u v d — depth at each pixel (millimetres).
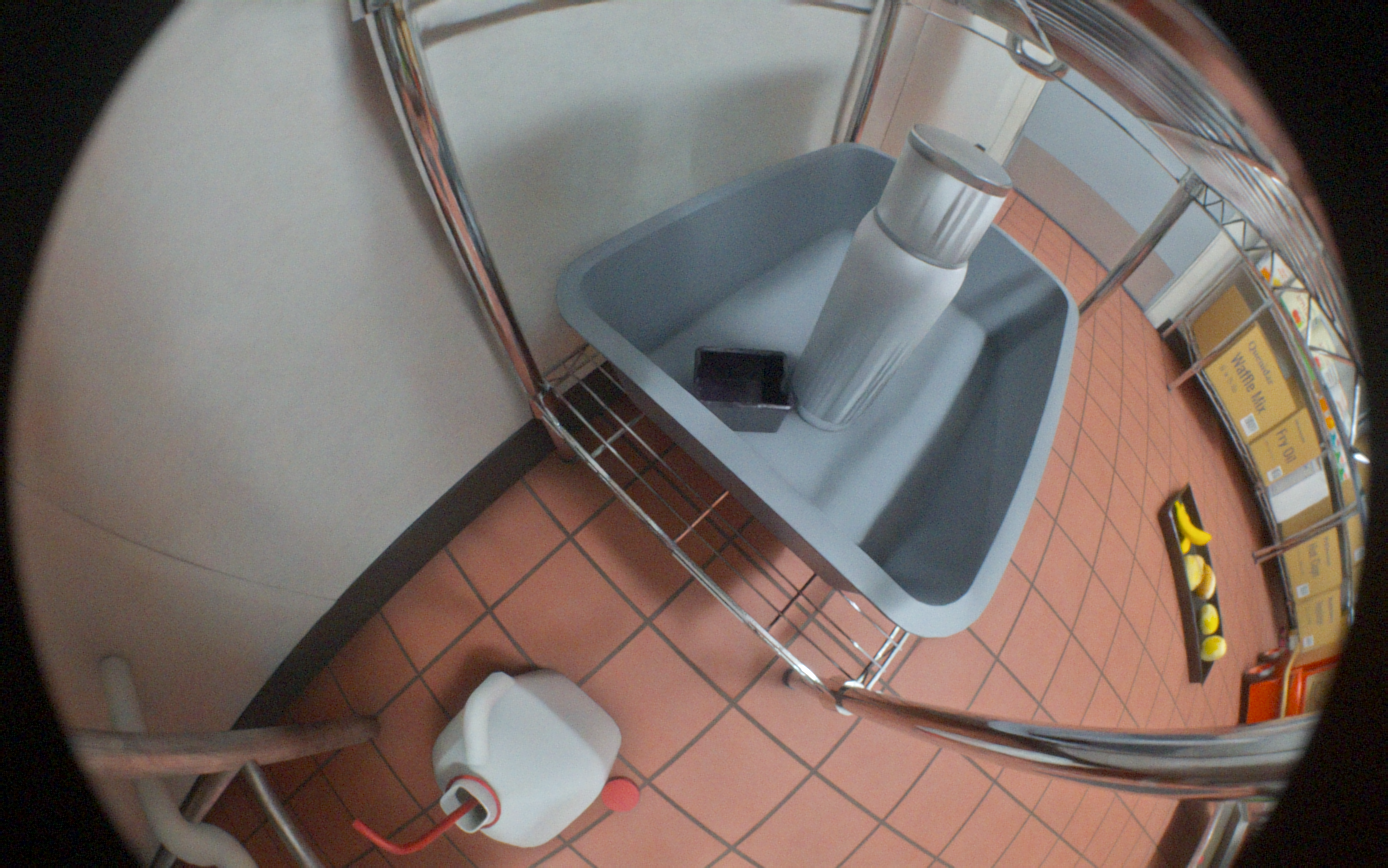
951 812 375
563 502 548
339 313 209
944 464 391
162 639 142
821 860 358
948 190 160
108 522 78
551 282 359
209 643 207
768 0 223
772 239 447
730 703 454
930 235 188
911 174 171
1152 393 753
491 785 221
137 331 74
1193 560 470
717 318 453
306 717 374
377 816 331
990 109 921
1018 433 288
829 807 394
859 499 374
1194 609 428
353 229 178
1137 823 264
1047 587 517
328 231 164
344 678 414
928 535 312
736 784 409
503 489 538
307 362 208
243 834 214
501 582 499
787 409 350
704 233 360
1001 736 121
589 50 193
